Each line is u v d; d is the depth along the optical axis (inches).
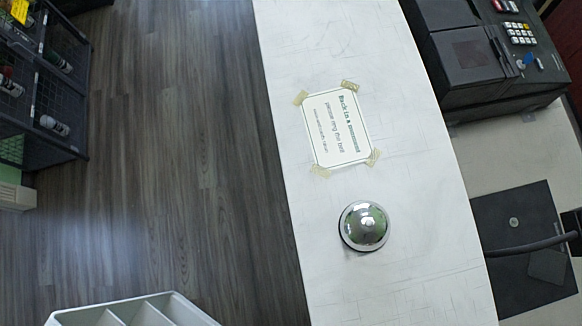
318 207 21.58
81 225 68.30
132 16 82.67
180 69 76.44
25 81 57.89
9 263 67.27
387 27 24.77
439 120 22.46
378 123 22.75
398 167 21.83
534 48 26.15
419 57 23.87
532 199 28.22
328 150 22.46
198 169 69.43
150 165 70.60
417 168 21.71
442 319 19.07
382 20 24.98
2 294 65.40
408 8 27.03
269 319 60.49
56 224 68.85
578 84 59.85
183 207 67.53
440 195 21.11
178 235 66.07
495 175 29.23
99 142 73.28
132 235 66.81
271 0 26.32
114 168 71.18
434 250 20.24
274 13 25.92
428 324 19.08
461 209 20.75
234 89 73.71
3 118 47.84
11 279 66.20
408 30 24.57
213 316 61.36
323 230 21.17
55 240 67.87
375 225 19.07
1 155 60.17
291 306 60.83
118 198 69.22
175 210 67.50
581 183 28.19
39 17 62.38
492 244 27.56
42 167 69.75
